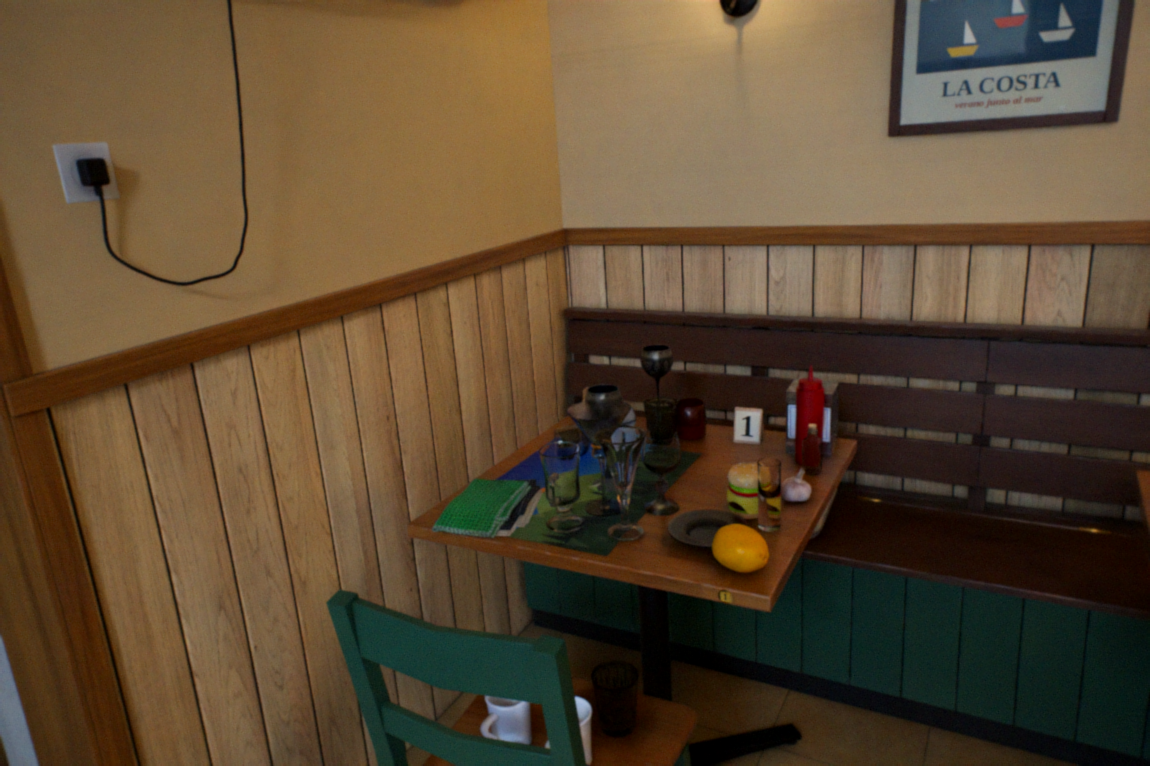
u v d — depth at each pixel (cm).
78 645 131.9
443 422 211.4
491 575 237.2
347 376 180.0
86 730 134.5
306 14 162.7
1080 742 190.6
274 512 165.5
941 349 212.3
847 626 205.5
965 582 185.9
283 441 165.9
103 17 128.8
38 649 134.1
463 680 107.7
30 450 123.1
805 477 169.6
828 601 206.0
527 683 104.6
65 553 128.8
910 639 198.9
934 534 205.6
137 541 140.4
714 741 199.5
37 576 127.6
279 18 157.2
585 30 235.9
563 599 245.7
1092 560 190.1
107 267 132.0
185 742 152.2
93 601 133.5
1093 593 177.8
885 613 199.9
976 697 195.6
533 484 171.8
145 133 135.8
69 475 129.6
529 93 234.2
